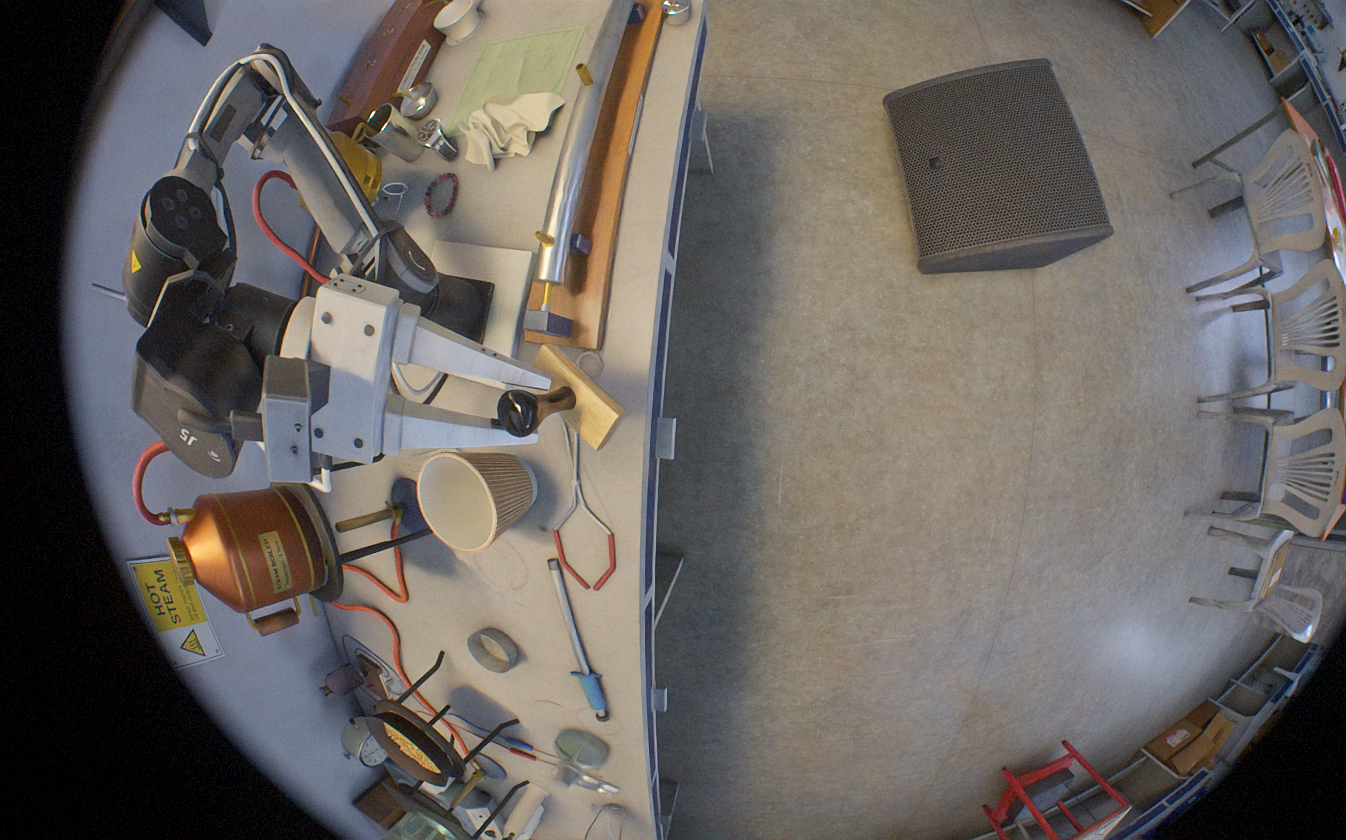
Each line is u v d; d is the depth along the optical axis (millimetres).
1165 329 1166
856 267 1250
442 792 202
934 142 1121
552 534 397
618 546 394
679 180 609
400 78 483
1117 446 1090
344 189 274
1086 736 727
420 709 312
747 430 1163
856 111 1363
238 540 114
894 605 1029
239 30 199
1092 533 1027
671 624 1036
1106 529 1024
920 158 1146
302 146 237
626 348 438
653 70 512
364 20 462
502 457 378
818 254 1261
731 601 1053
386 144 436
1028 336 1189
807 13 1472
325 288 143
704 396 1186
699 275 1258
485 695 335
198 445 62
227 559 92
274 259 390
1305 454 423
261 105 177
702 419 1173
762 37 1445
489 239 470
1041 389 1152
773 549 1087
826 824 738
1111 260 1232
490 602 375
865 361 1193
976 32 1455
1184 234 1245
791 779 846
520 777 288
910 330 1207
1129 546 993
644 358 436
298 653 231
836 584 1056
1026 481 1092
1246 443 1008
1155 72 1449
